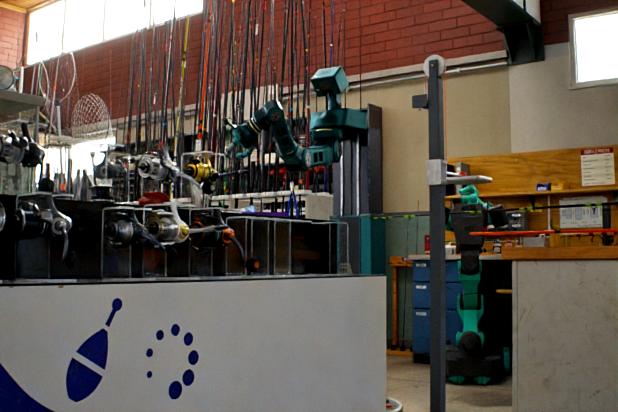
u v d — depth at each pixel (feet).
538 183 19.359
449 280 18.919
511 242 20.132
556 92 19.651
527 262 7.533
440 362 7.708
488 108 20.853
